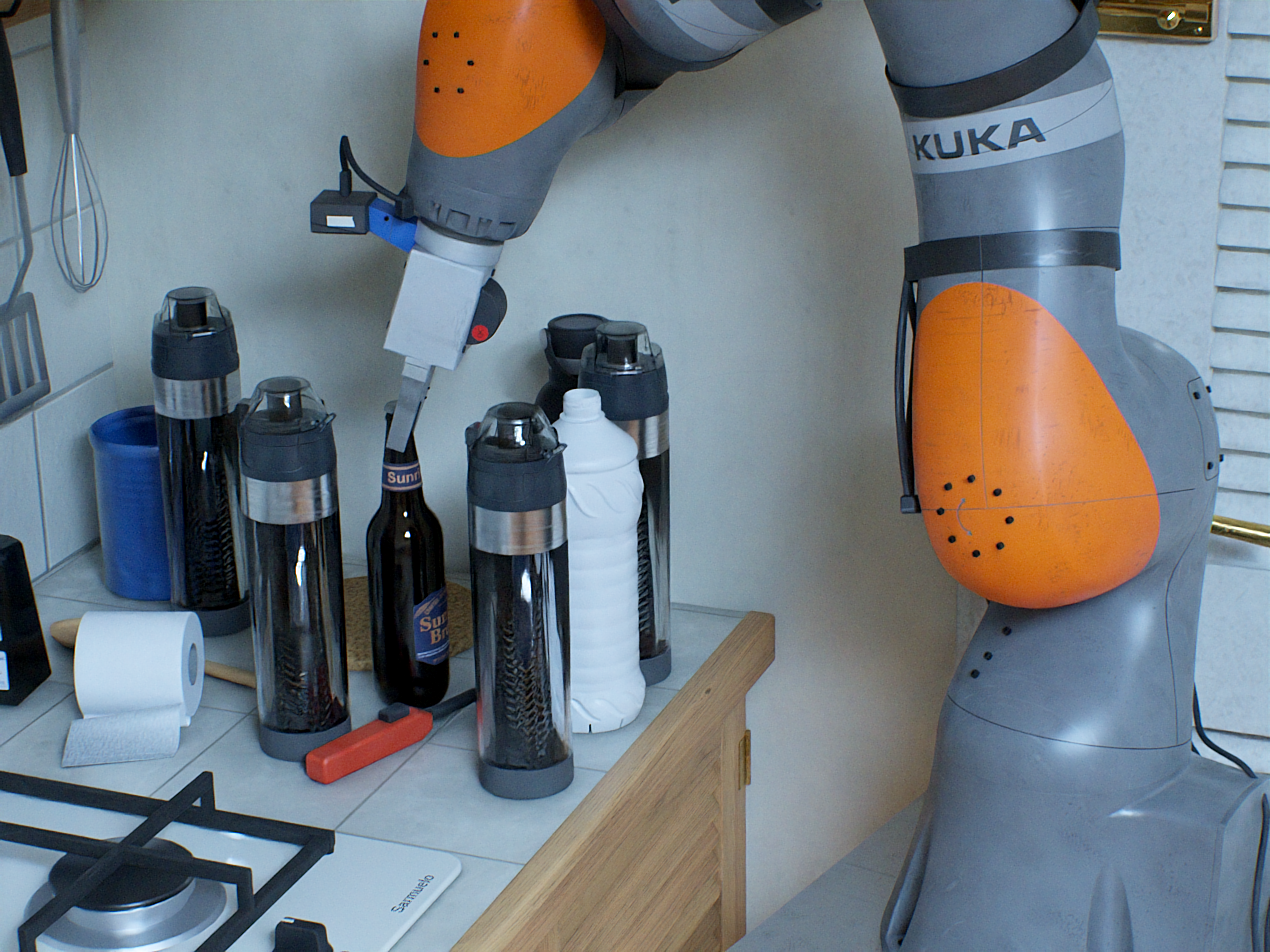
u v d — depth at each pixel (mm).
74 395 2412
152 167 2384
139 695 2093
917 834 1905
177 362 2186
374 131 2293
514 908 1834
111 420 2364
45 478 2383
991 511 1701
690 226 2216
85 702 2100
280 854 1900
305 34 2287
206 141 2356
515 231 1989
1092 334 1704
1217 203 2055
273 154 2336
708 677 2173
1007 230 1707
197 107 2348
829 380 2216
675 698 2138
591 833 1942
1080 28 1705
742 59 2153
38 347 2281
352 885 1857
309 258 2356
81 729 2073
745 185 2187
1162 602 1822
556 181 2247
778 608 2301
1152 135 2055
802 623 2297
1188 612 1834
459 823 1954
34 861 1895
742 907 2382
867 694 2297
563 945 1987
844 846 2353
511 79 1913
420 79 1958
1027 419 1690
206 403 2199
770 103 2156
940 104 1708
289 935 1748
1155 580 1818
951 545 1731
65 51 2251
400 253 2322
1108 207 1722
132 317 2443
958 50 1686
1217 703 2187
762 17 1814
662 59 1861
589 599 2047
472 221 1969
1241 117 2030
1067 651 1825
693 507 2299
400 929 1802
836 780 2335
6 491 2329
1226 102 2035
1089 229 1710
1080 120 1706
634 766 2029
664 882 2189
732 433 2263
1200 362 2099
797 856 2374
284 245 2361
